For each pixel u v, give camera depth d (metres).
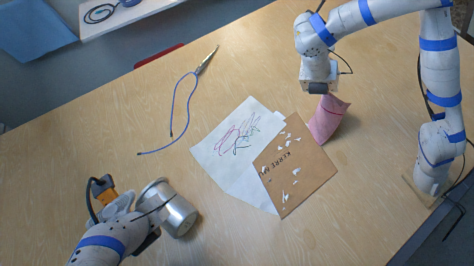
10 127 1.750
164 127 1.152
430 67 0.691
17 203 0.979
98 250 0.464
